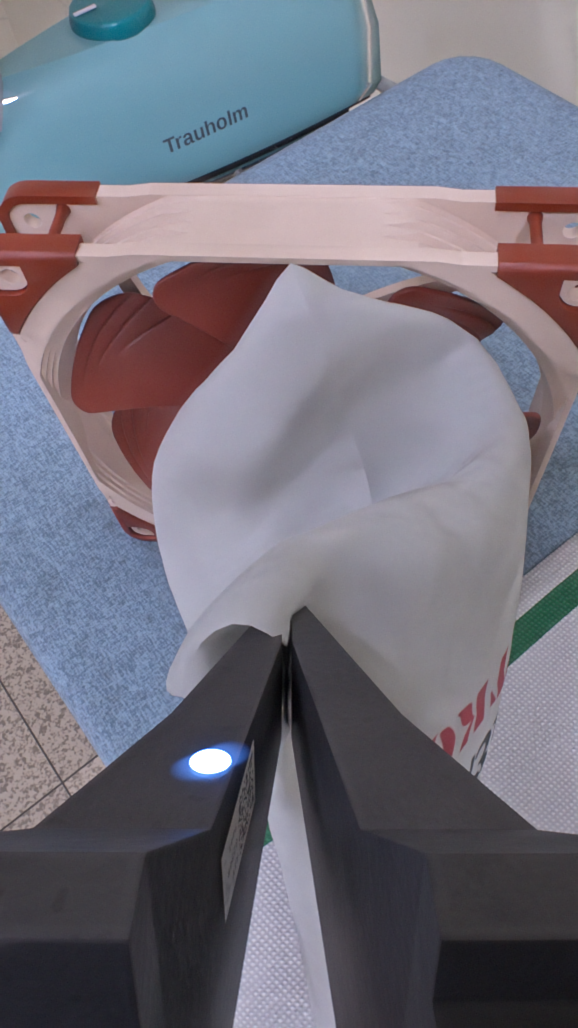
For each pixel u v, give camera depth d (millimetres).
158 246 160
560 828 226
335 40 390
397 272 344
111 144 367
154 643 264
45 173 364
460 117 396
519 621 258
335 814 82
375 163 383
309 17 379
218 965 78
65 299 174
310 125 416
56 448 309
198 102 372
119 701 255
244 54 372
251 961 212
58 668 264
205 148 390
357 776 77
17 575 281
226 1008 85
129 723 251
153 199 170
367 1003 71
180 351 202
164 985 57
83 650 265
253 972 210
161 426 236
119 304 195
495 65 417
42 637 270
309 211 163
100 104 356
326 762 86
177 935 59
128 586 276
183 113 372
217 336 182
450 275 155
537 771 234
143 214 169
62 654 265
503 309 162
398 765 79
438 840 59
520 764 235
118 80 354
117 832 65
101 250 162
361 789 75
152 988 52
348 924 78
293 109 401
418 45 581
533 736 239
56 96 348
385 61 621
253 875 98
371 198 163
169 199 169
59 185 172
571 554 269
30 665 1187
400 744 83
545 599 261
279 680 109
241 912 90
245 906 93
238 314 179
